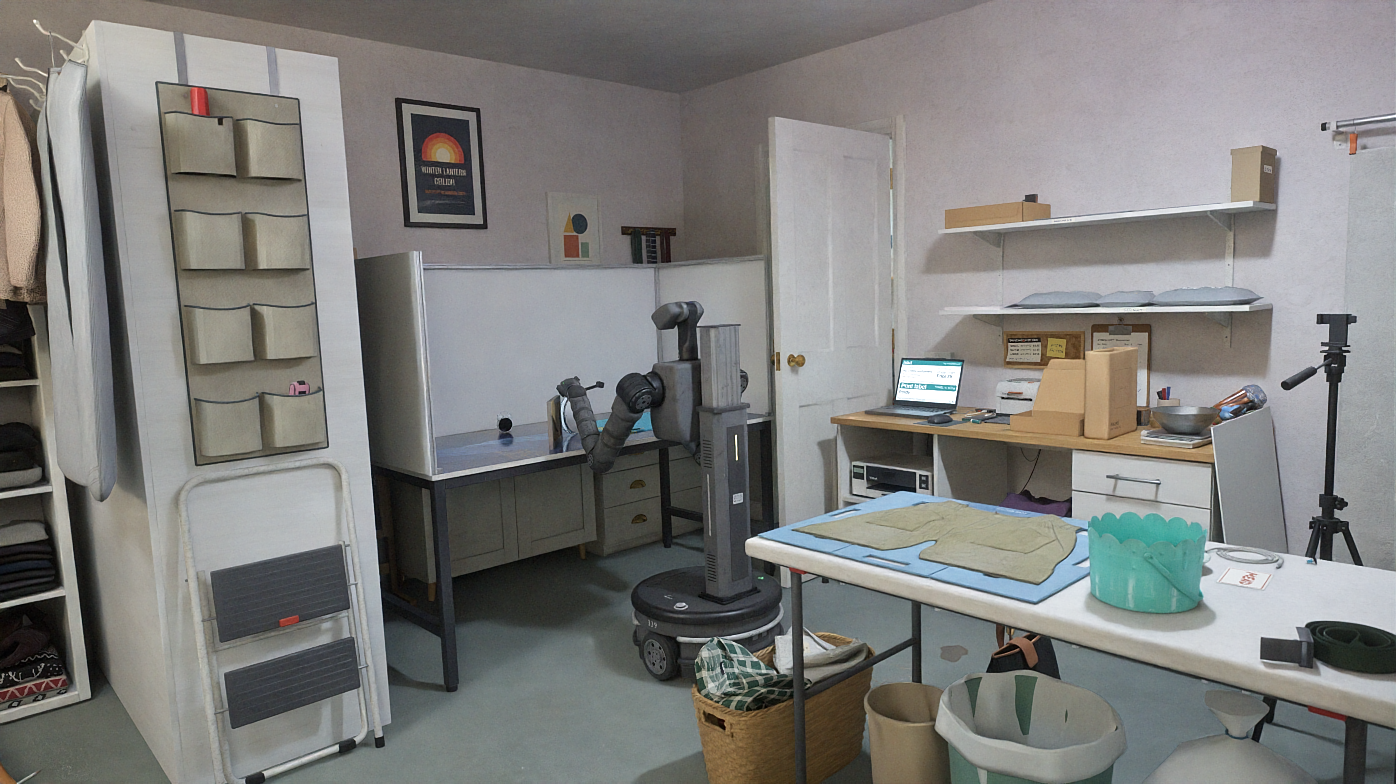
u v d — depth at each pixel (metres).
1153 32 3.252
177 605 2.300
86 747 2.636
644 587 3.115
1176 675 2.852
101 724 2.782
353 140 3.890
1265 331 3.087
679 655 2.915
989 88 3.745
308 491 2.511
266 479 2.432
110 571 2.789
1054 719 1.954
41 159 2.294
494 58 4.276
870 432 3.919
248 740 2.439
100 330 2.029
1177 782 1.535
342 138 2.518
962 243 3.914
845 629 3.343
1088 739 1.878
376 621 2.670
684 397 2.903
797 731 1.986
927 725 2.046
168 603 2.285
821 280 3.868
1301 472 3.051
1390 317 2.759
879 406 4.200
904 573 1.682
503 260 4.432
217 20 3.499
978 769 1.739
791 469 3.785
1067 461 3.663
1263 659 1.239
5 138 2.347
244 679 2.326
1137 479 2.816
